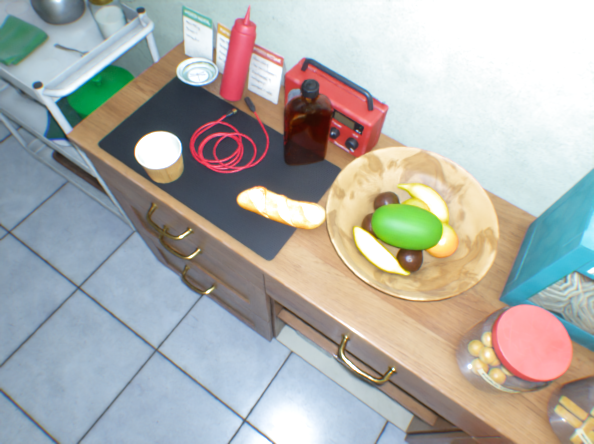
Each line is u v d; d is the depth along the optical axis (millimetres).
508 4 641
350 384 1418
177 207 871
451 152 933
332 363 1447
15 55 1116
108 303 1599
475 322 786
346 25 846
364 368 1187
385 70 873
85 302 1598
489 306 801
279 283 817
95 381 1472
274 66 947
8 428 1394
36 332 1540
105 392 1457
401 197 879
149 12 1217
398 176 874
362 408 1467
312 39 927
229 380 1491
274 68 950
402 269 790
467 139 880
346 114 853
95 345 1527
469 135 869
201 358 1521
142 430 1408
